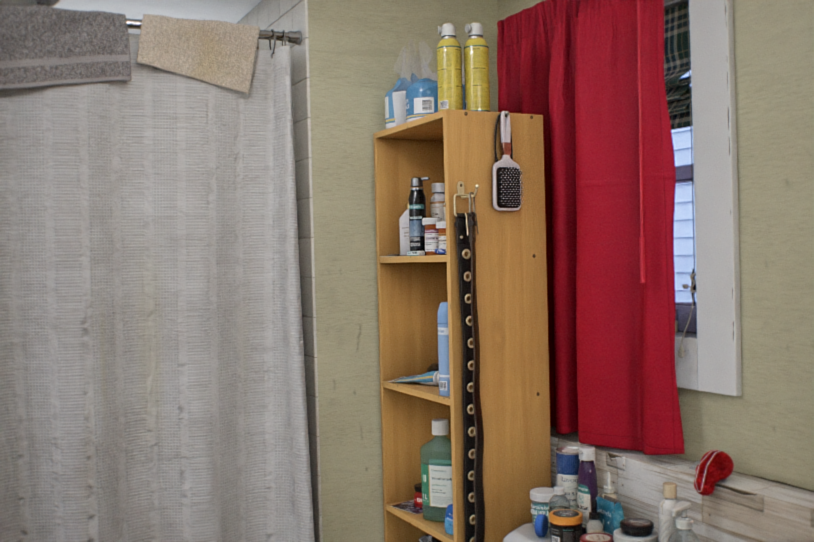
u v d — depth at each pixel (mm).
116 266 2239
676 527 1744
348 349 2462
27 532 2152
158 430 2294
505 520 2177
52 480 2162
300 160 2474
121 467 2237
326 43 2430
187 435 2297
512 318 2184
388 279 2476
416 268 2515
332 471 2442
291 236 2372
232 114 2371
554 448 2316
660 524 1758
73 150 2172
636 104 2056
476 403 2078
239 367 2388
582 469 2002
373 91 2494
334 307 2443
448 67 2165
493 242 2159
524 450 2201
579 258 2152
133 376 2268
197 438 2301
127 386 2257
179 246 2297
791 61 1733
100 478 2190
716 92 1885
